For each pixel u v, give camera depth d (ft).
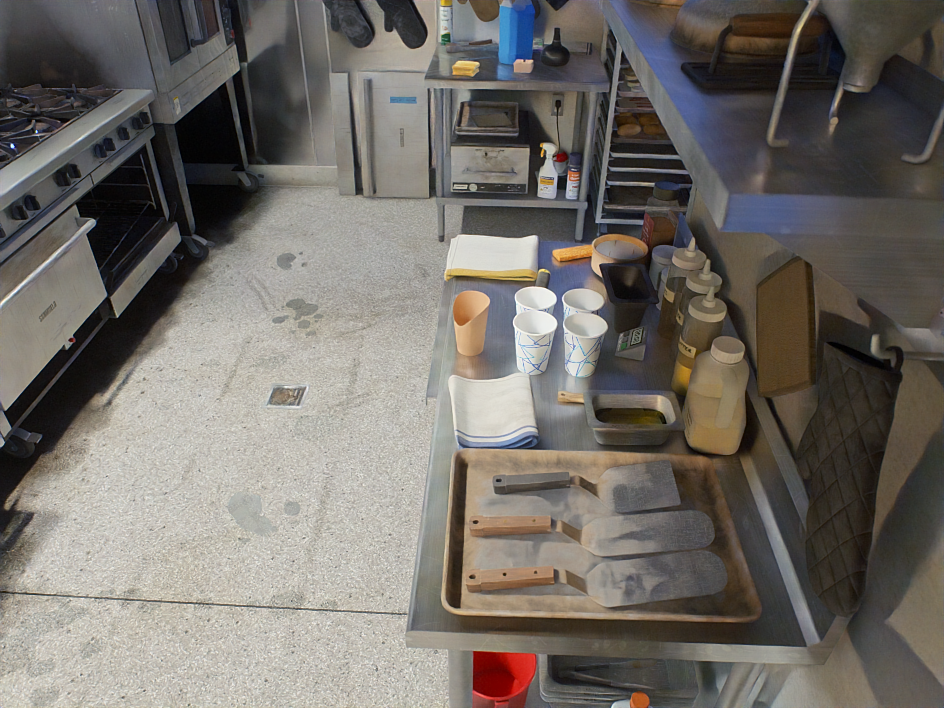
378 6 12.599
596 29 12.671
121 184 10.892
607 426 4.024
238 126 13.632
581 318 4.724
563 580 3.311
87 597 6.705
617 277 5.332
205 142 14.271
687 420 4.207
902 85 2.838
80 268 8.765
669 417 4.177
